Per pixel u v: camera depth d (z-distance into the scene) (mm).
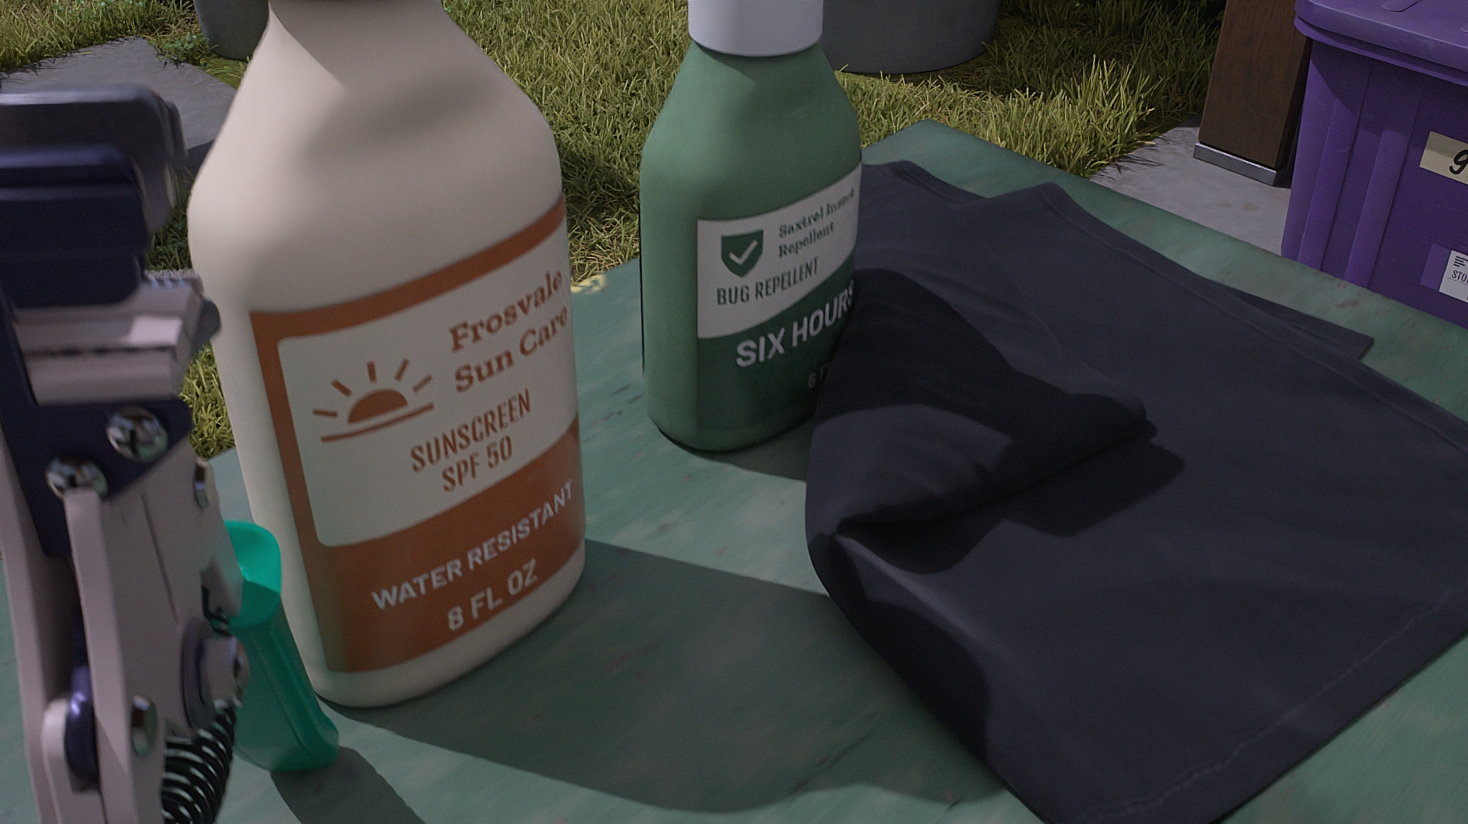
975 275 404
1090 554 340
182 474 191
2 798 282
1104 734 296
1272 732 301
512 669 314
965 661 297
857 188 362
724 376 358
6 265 141
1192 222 484
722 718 303
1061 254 456
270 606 222
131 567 165
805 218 346
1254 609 328
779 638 323
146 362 152
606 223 2046
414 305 253
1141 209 490
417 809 283
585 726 301
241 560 227
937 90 2463
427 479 274
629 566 341
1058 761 285
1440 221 1719
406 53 236
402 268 248
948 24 2478
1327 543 346
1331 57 1717
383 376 256
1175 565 337
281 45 235
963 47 2531
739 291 345
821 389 367
